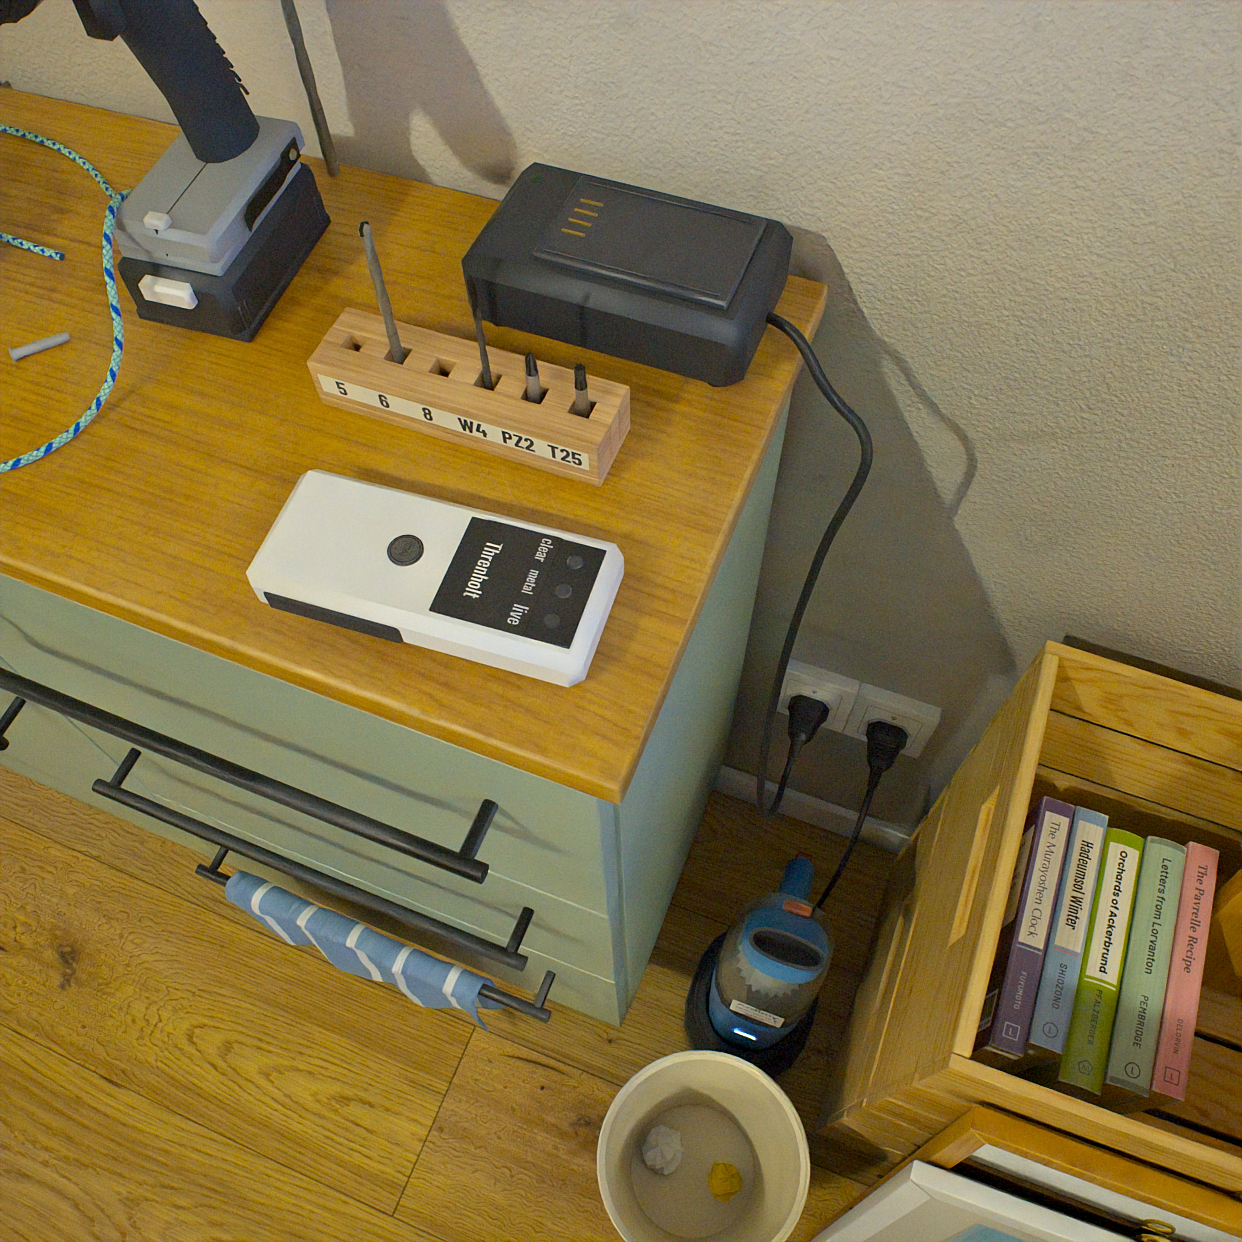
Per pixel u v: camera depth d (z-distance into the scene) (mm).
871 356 618
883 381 631
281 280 566
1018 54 442
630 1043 1114
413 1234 1026
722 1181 1018
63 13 621
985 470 661
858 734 996
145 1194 1044
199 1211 1037
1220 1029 844
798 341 523
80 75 661
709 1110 1076
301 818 731
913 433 658
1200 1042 839
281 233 553
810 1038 1113
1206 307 507
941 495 696
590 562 451
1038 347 567
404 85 578
